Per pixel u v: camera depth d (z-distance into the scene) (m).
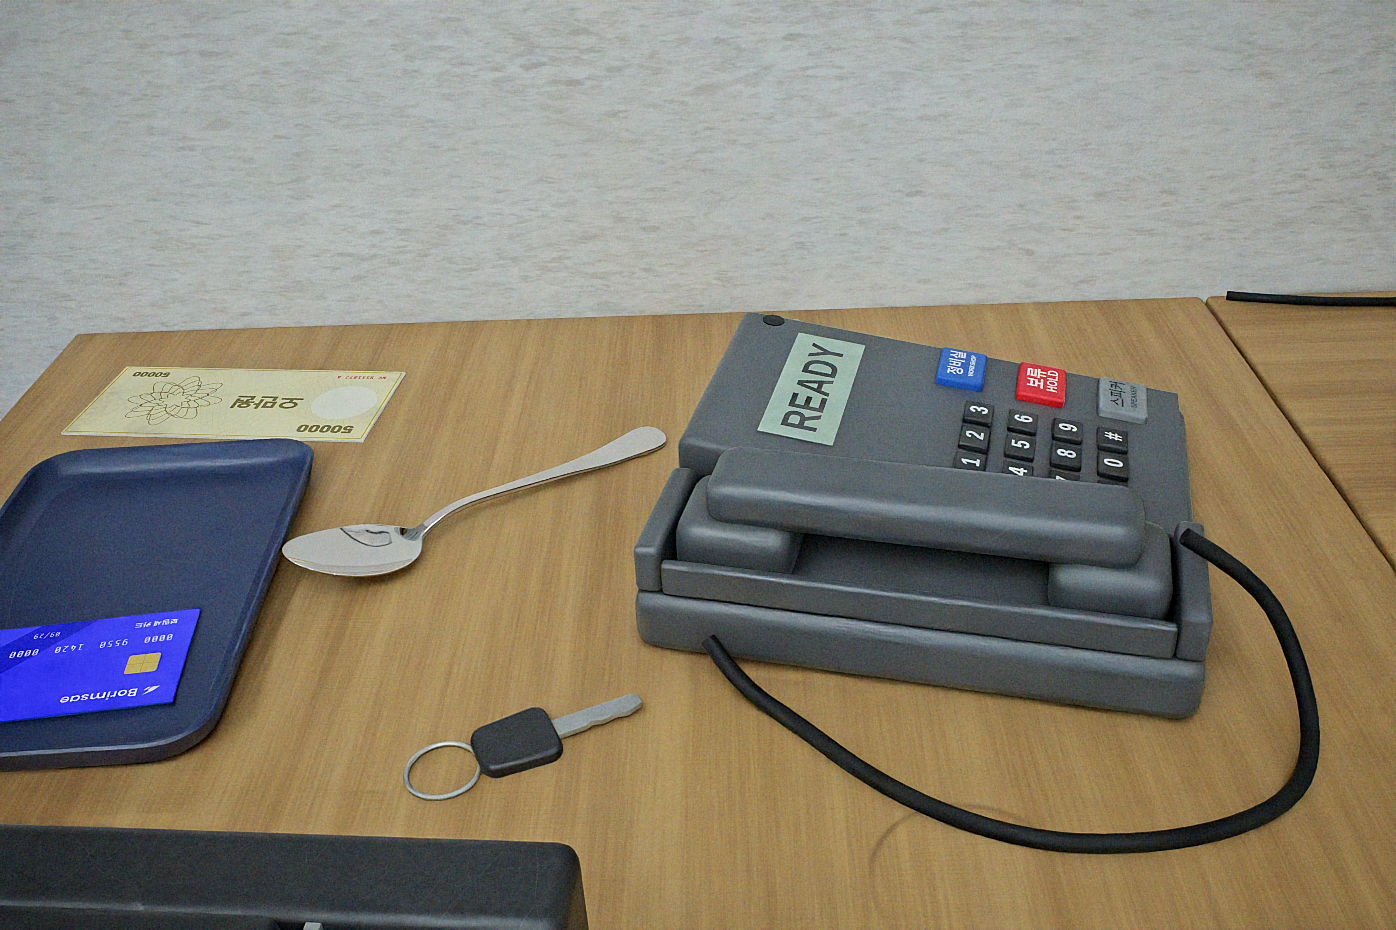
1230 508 0.562
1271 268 0.727
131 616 0.522
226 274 0.734
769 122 0.686
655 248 0.724
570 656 0.499
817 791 0.437
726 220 0.715
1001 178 0.701
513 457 0.620
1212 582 0.520
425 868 0.261
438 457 0.622
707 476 0.499
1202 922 0.388
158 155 0.698
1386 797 0.425
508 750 0.450
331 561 0.541
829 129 0.687
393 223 0.717
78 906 0.258
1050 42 0.663
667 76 0.673
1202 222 0.713
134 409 0.671
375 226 0.718
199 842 0.269
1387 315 0.704
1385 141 0.688
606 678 0.488
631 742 0.459
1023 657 0.451
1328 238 0.717
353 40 0.665
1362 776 0.433
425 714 0.475
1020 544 0.443
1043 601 0.468
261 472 0.612
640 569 0.475
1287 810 0.419
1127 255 0.724
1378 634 0.491
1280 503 0.564
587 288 0.737
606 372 0.686
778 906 0.399
